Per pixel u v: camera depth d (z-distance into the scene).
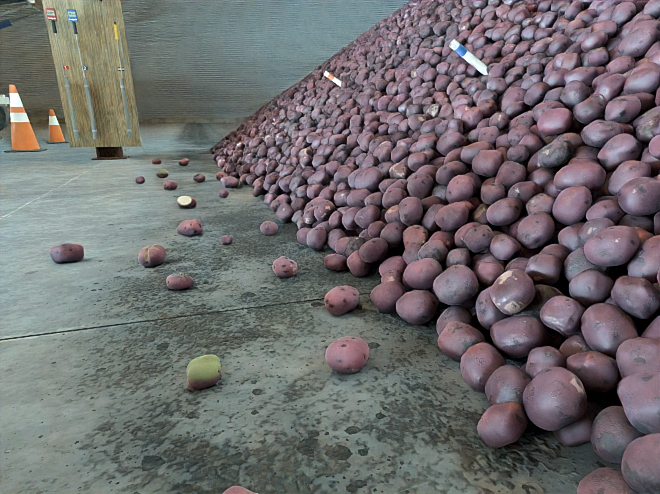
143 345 0.905
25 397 0.749
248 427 0.667
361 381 0.775
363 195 1.520
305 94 4.103
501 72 1.838
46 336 0.949
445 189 1.302
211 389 0.759
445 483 0.566
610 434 0.528
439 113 1.864
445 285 0.879
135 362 0.844
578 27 1.812
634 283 0.654
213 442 0.639
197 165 3.889
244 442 0.638
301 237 1.530
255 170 2.697
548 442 0.634
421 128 1.791
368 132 2.068
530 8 2.416
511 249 0.903
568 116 1.163
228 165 3.275
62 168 3.723
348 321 0.994
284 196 1.984
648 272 0.700
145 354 0.871
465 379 0.749
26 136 5.223
